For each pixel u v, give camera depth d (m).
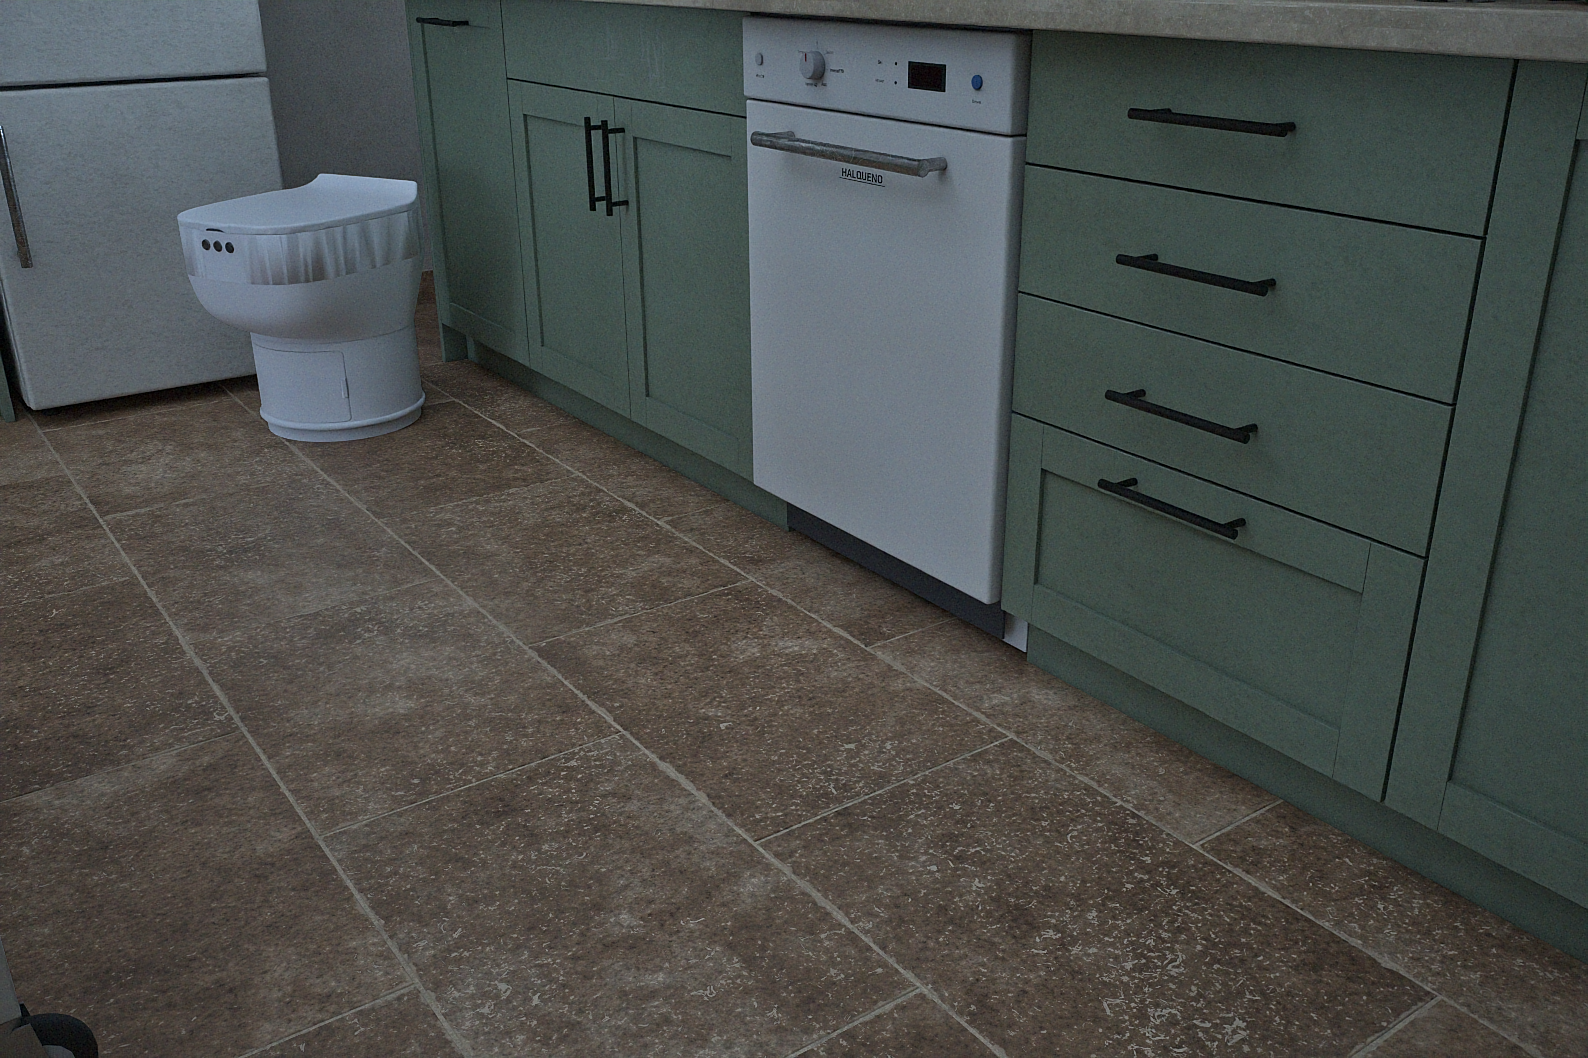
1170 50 1.524
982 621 2.071
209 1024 1.367
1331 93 1.381
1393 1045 1.333
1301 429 1.498
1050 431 1.811
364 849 1.630
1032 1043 1.338
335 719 1.904
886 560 2.233
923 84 1.822
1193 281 1.570
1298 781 1.688
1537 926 1.472
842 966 1.440
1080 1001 1.391
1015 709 1.919
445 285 3.400
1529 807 1.392
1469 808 1.438
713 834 1.654
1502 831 1.413
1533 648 1.350
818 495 2.251
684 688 1.978
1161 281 1.607
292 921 1.511
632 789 1.743
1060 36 1.646
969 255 1.833
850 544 2.305
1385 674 1.483
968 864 1.598
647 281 2.600
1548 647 1.337
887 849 1.625
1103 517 1.780
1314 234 1.432
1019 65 1.694
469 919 1.512
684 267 2.480
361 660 2.060
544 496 2.666
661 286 2.562
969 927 1.496
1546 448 1.295
